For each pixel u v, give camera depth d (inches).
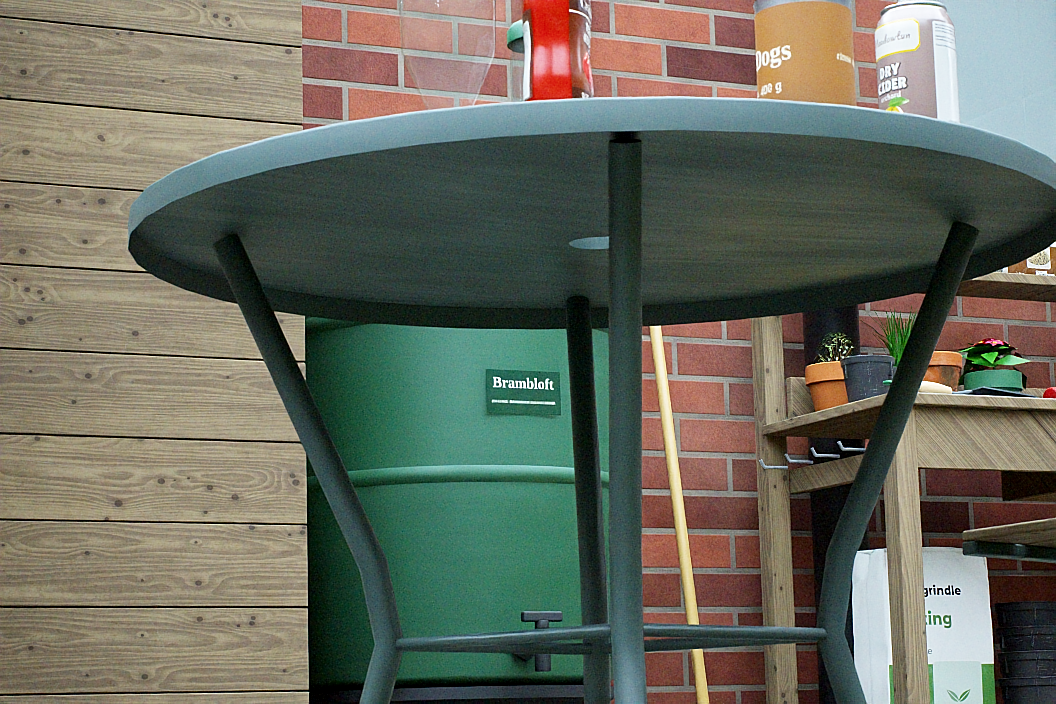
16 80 134.33
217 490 135.46
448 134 66.37
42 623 130.13
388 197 75.25
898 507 160.90
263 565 135.86
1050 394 171.77
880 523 188.92
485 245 81.73
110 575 132.09
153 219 78.61
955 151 69.26
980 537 89.91
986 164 73.83
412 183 73.60
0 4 134.63
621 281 69.37
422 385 149.16
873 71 195.55
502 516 148.37
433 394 148.98
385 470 148.72
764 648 176.08
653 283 90.58
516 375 149.94
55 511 131.40
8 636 129.25
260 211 77.24
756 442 178.50
